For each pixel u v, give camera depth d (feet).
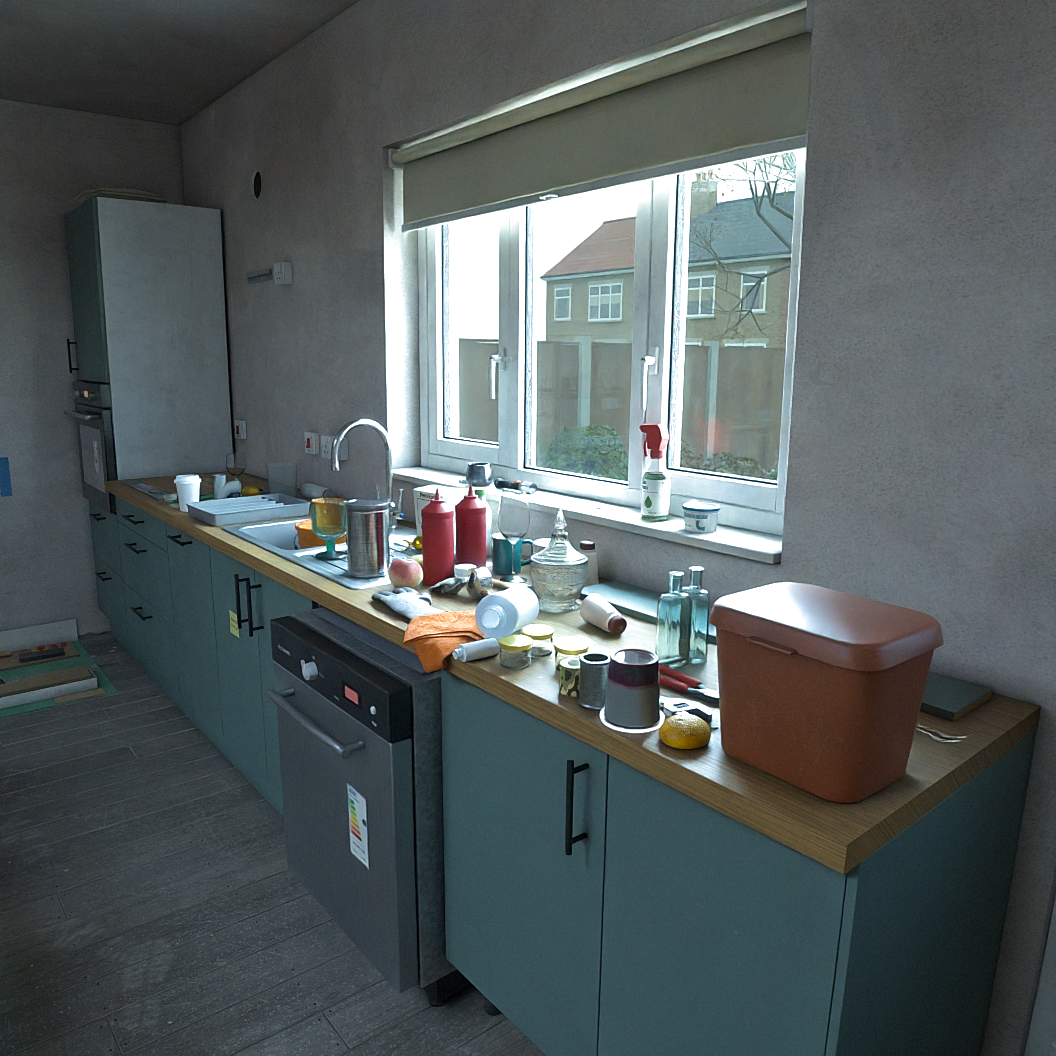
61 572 13.663
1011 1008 4.650
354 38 9.019
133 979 6.294
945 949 4.038
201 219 12.345
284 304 11.212
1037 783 4.421
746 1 5.226
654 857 4.112
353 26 9.008
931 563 4.755
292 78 10.290
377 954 5.941
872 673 3.199
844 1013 3.366
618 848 4.316
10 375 12.733
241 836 8.299
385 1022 5.949
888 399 4.841
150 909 7.137
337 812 6.173
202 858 7.908
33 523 13.277
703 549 6.068
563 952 4.804
